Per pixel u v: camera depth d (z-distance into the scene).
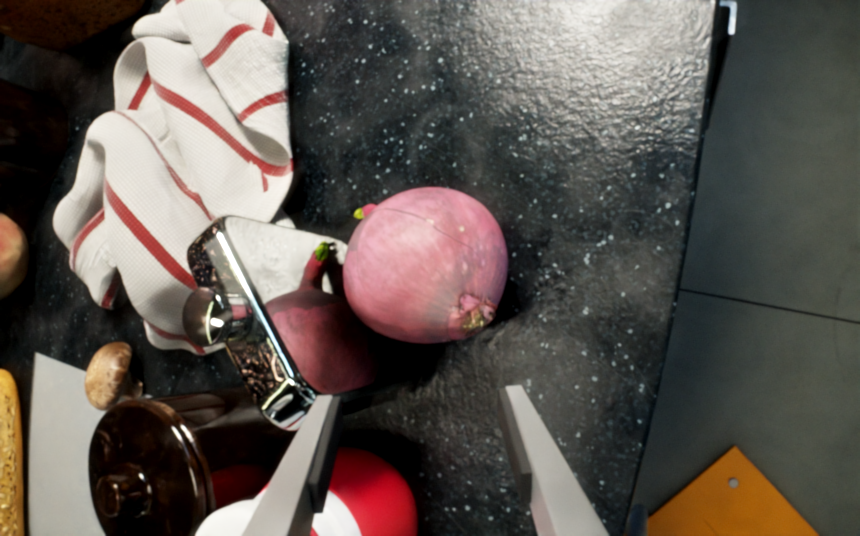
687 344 1.034
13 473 0.394
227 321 0.180
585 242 0.259
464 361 0.277
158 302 0.302
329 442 0.107
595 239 0.257
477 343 0.275
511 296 0.270
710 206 1.039
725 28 0.350
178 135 0.312
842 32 0.958
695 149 0.243
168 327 0.317
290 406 0.188
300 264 0.240
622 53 0.259
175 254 0.294
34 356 0.417
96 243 0.342
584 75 0.265
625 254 0.251
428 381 0.283
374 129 0.308
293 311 0.210
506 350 0.269
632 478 0.241
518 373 0.266
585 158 0.262
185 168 0.335
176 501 0.231
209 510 0.234
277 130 0.309
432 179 0.292
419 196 0.229
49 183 0.428
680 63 0.248
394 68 0.306
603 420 0.249
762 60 1.017
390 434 0.288
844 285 0.932
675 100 0.248
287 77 0.324
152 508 0.234
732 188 1.025
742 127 1.025
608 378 0.250
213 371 0.338
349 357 0.223
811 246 0.960
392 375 0.244
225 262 0.201
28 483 0.412
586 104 0.264
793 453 0.940
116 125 0.310
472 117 0.286
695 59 0.245
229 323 0.181
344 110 0.317
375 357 0.242
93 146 0.330
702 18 0.245
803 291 0.960
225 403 0.280
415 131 0.298
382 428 0.290
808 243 0.963
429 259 0.213
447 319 0.217
